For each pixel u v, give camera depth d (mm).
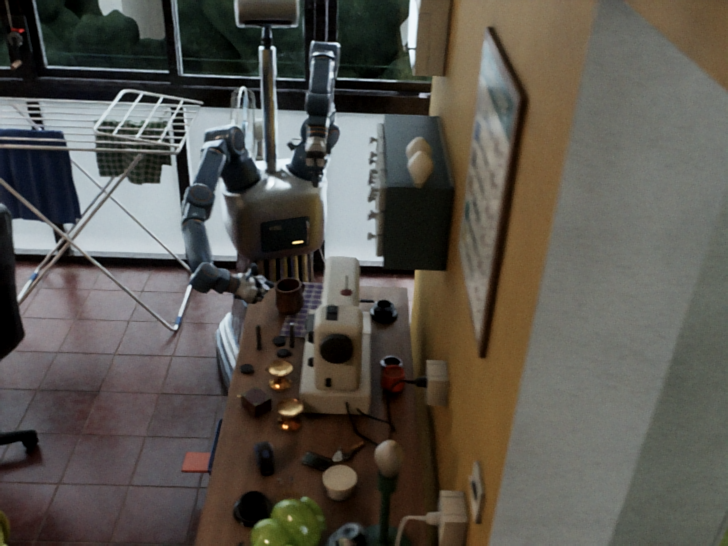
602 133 888
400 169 1945
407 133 2143
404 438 2049
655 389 1102
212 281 2290
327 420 2093
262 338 2383
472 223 1495
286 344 2363
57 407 3183
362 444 2012
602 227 956
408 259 1976
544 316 1031
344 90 3647
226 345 3278
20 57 3517
